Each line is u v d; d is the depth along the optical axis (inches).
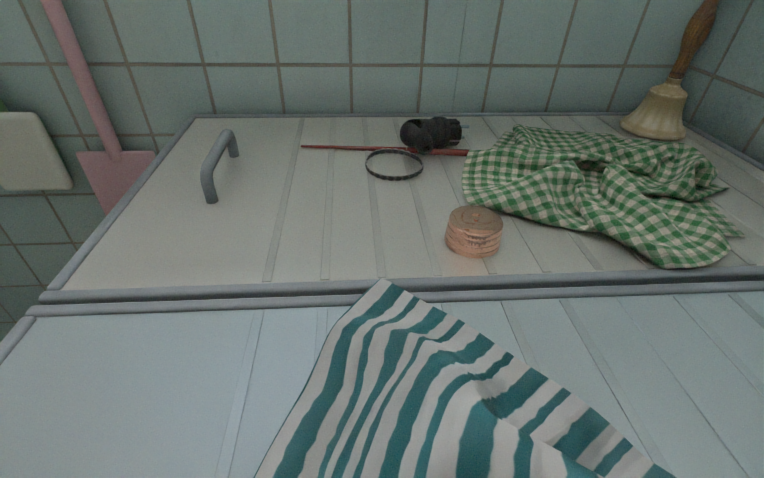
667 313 11.15
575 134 20.84
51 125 22.61
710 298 11.65
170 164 17.55
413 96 23.02
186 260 12.51
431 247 13.20
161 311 10.78
